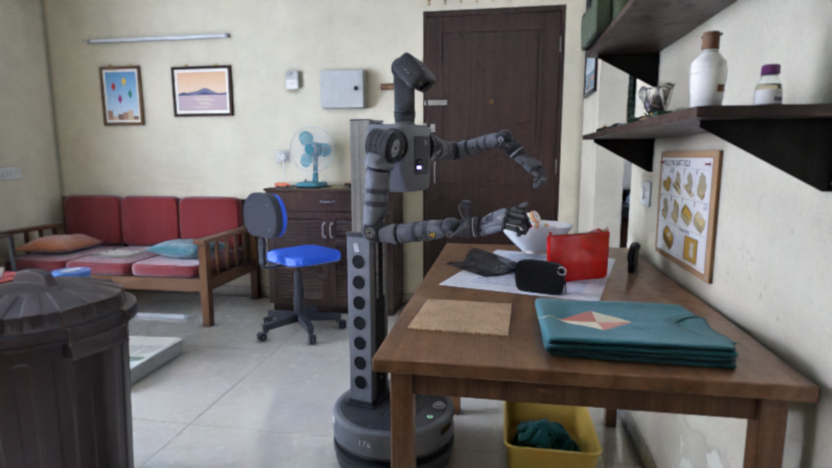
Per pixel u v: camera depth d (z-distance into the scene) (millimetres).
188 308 3855
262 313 3728
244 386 2547
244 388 2526
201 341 3168
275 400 2401
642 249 1989
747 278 1138
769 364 930
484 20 3584
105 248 4053
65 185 4343
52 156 4258
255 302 4008
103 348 1477
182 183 4156
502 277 1597
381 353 987
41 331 1386
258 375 2675
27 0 4004
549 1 3495
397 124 1635
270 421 2211
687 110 850
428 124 3754
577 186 3639
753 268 1112
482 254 1778
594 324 1046
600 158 3019
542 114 3610
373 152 1554
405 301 3974
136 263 3508
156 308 3857
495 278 1584
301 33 3815
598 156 3019
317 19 3779
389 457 1705
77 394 1469
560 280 1374
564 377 908
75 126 4246
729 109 802
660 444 1716
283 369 2749
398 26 3688
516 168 3694
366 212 1611
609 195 3040
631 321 1059
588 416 1966
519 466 1782
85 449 1505
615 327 1023
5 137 3853
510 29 3564
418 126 1692
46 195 4211
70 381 1453
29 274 1539
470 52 3634
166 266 3450
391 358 962
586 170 3370
